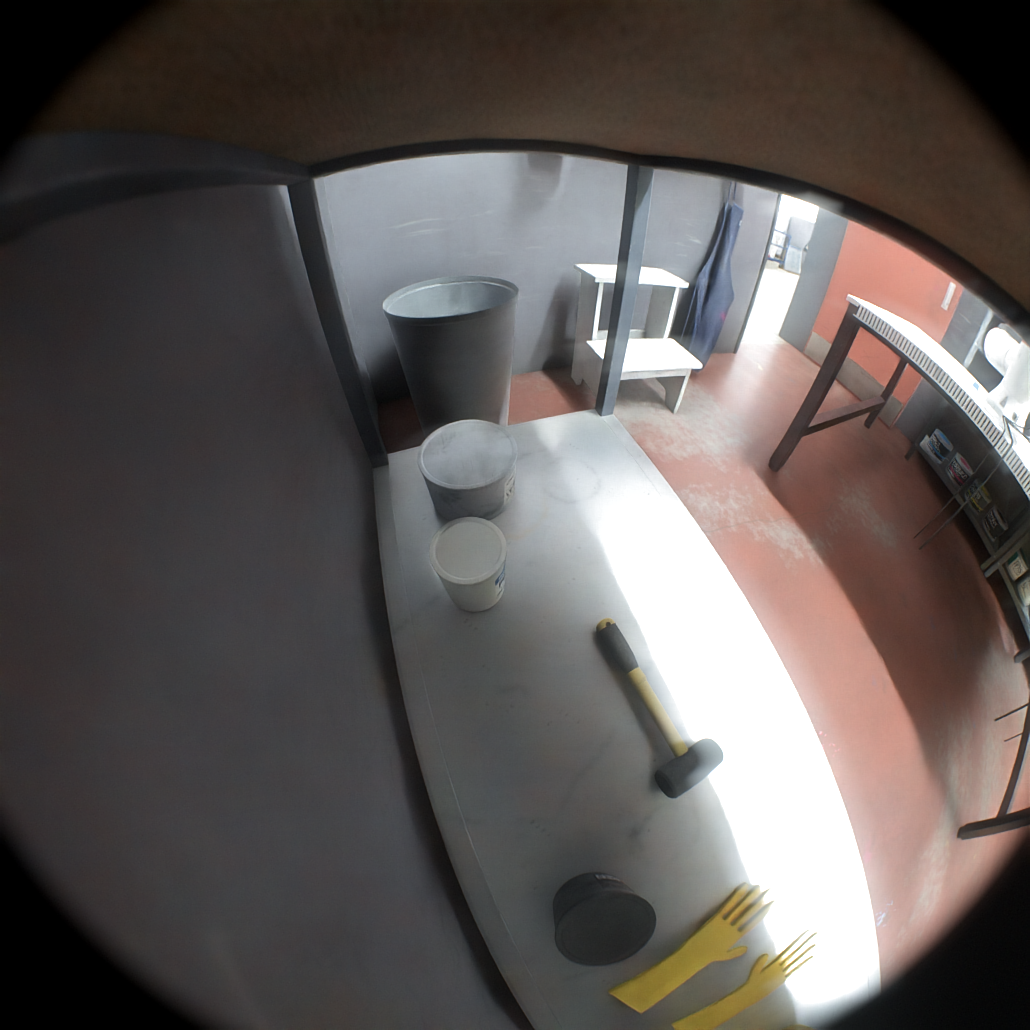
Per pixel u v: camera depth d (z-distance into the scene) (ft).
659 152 1.125
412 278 3.344
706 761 1.167
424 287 3.136
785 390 4.942
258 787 0.448
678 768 1.180
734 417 4.288
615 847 1.060
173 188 0.288
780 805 1.023
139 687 0.284
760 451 3.841
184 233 0.481
